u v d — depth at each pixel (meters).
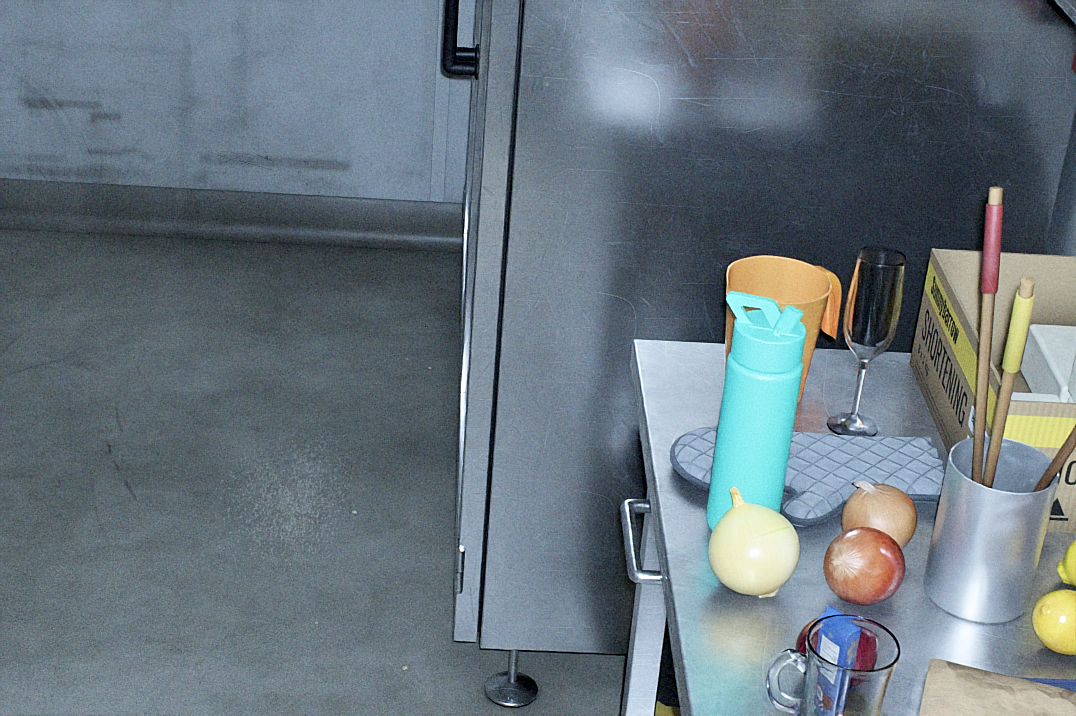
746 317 1.772
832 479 1.935
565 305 2.635
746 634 1.733
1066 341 2.158
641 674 2.400
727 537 1.752
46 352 3.932
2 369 3.856
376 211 4.487
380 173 4.447
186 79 4.318
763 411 1.778
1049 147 2.537
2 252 4.335
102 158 4.408
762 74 2.474
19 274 4.242
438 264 4.445
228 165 4.426
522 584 2.870
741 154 2.529
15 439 3.620
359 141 4.405
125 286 4.227
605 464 2.767
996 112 2.510
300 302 4.219
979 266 2.171
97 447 3.615
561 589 2.876
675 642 1.738
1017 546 1.732
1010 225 2.593
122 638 3.097
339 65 4.311
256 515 3.447
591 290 2.624
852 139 2.523
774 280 2.149
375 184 4.460
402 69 4.320
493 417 2.738
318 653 3.099
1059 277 2.181
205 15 4.244
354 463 3.631
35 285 4.200
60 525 3.373
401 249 4.503
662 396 2.121
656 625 2.362
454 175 4.454
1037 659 1.731
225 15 4.245
